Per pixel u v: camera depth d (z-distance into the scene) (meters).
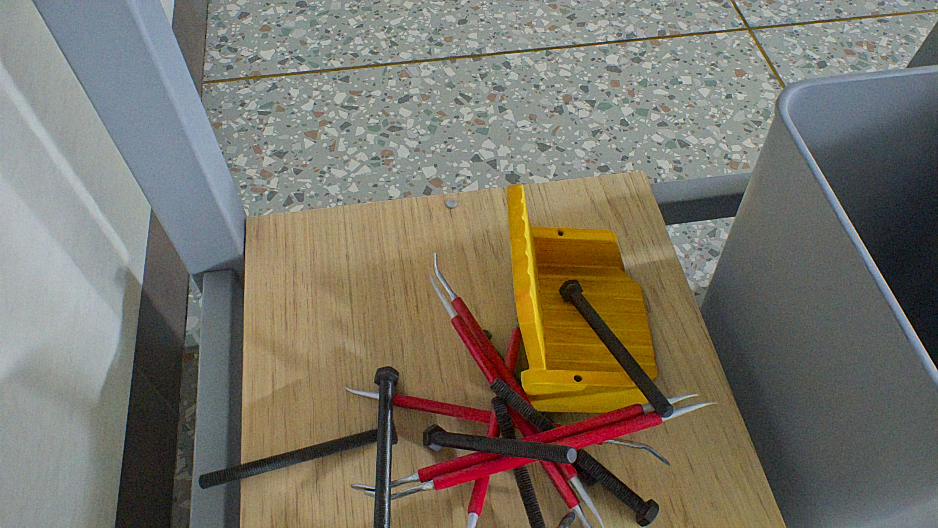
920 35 0.848
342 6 0.870
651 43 0.836
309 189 0.706
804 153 0.333
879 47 0.835
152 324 0.535
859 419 0.323
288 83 0.792
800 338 0.365
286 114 0.764
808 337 0.357
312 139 0.744
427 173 0.719
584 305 0.403
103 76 0.328
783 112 0.348
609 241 0.421
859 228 0.473
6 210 0.351
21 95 0.380
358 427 0.390
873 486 0.327
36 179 0.385
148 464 0.493
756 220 0.392
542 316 0.414
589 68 0.810
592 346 0.406
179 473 0.545
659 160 0.732
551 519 0.364
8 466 0.325
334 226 0.468
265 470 0.371
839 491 0.354
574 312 0.420
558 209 0.478
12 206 0.357
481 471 0.342
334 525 0.361
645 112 0.771
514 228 0.348
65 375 0.389
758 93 0.789
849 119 0.385
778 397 0.400
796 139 0.338
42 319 0.372
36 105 0.395
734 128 0.758
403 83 0.793
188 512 0.529
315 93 0.783
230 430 0.408
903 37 0.846
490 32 0.845
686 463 0.381
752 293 0.412
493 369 0.378
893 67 0.816
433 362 0.413
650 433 0.390
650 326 0.428
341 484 0.373
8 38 0.374
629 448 0.385
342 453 0.382
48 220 0.392
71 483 0.381
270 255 0.455
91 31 0.308
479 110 0.770
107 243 0.470
